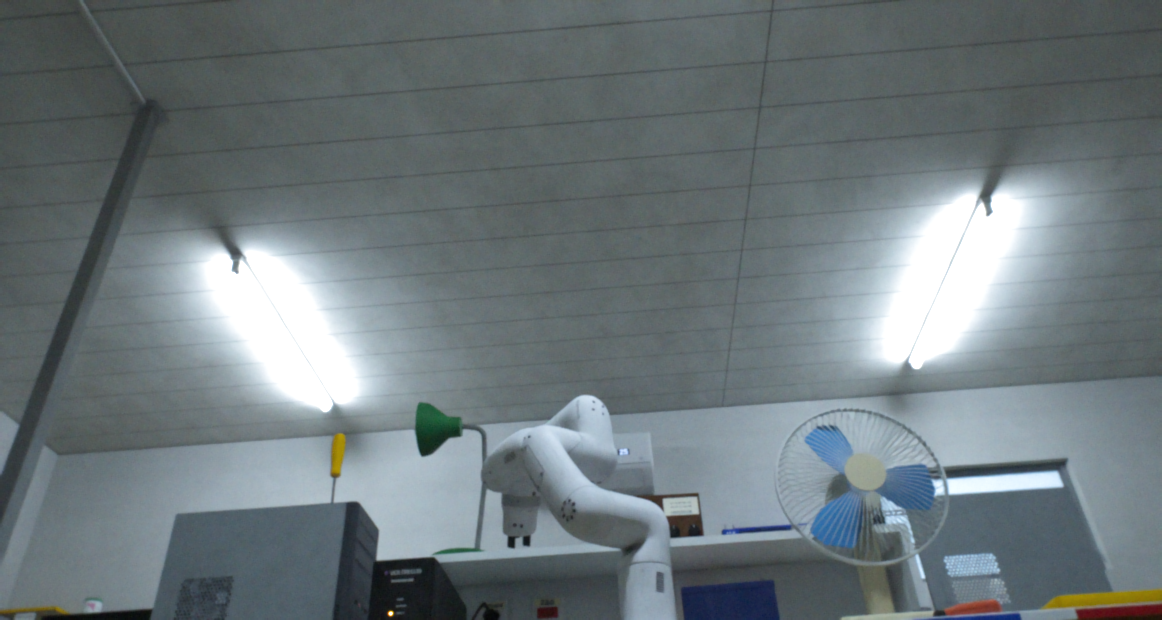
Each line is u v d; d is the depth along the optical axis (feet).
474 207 11.248
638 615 3.937
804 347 14.422
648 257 12.268
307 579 5.738
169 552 5.908
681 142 10.480
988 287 13.262
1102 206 11.828
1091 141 10.797
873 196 11.440
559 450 4.413
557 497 4.185
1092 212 11.922
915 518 6.321
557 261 12.244
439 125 10.077
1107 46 9.599
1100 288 13.426
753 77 9.719
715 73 9.647
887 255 12.491
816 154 10.755
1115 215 11.998
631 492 14.956
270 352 13.787
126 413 15.137
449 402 15.358
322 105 9.754
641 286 12.820
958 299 13.488
